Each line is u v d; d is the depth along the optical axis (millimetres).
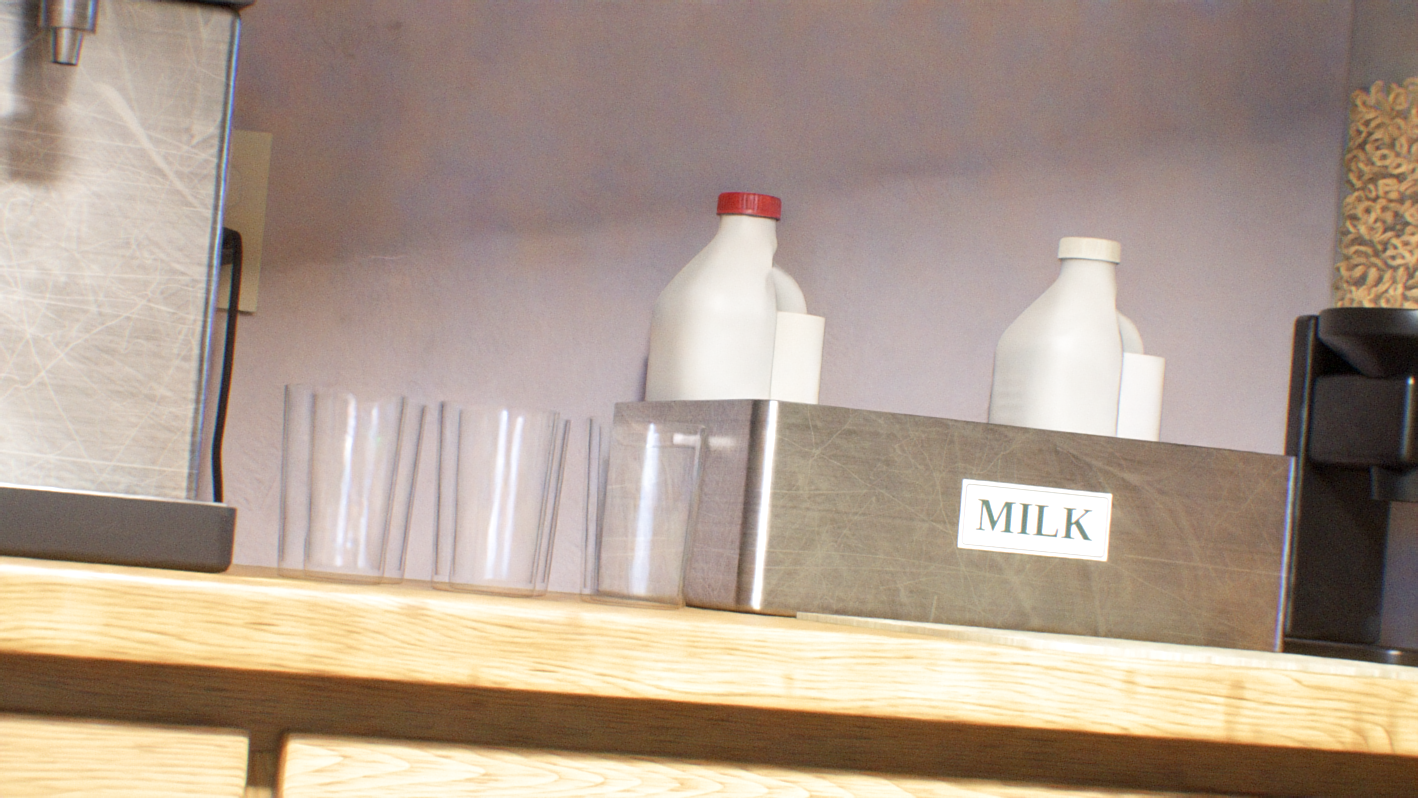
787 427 2081
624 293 2364
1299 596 2459
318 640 1594
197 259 1916
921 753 1758
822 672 1685
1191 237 2524
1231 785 1823
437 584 2148
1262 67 2547
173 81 1912
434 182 2316
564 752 1667
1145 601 2168
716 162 2389
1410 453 2355
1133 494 2166
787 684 1678
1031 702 1726
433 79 2316
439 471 2315
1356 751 1797
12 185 1879
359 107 2297
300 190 2282
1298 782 1837
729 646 1668
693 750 1713
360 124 2298
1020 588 2137
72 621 1553
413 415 2309
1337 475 2471
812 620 2014
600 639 1644
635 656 1650
